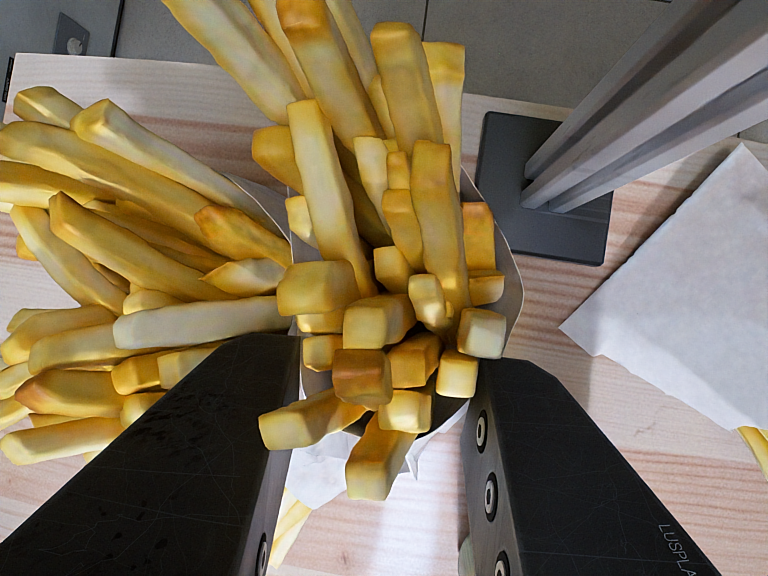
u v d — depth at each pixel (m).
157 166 0.127
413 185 0.089
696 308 0.213
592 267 0.241
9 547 0.065
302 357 0.121
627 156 0.140
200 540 0.070
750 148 0.235
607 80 0.124
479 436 0.104
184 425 0.088
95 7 0.897
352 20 0.114
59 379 0.100
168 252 0.126
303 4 0.070
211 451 0.083
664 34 0.092
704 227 0.219
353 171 0.133
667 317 0.218
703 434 0.240
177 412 0.090
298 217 0.115
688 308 0.215
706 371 0.205
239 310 0.119
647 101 0.097
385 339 0.085
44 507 0.071
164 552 0.068
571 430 0.096
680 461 0.241
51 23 0.796
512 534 0.077
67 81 0.257
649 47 0.099
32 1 0.744
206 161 0.252
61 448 0.106
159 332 0.101
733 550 0.240
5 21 0.700
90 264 0.124
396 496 0.250
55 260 0.119
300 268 0.089
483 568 0.091
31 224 0.118
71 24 0.839
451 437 0.248
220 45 0.087
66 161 0.113
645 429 0.241
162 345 0.104
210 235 0.129
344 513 0.252
